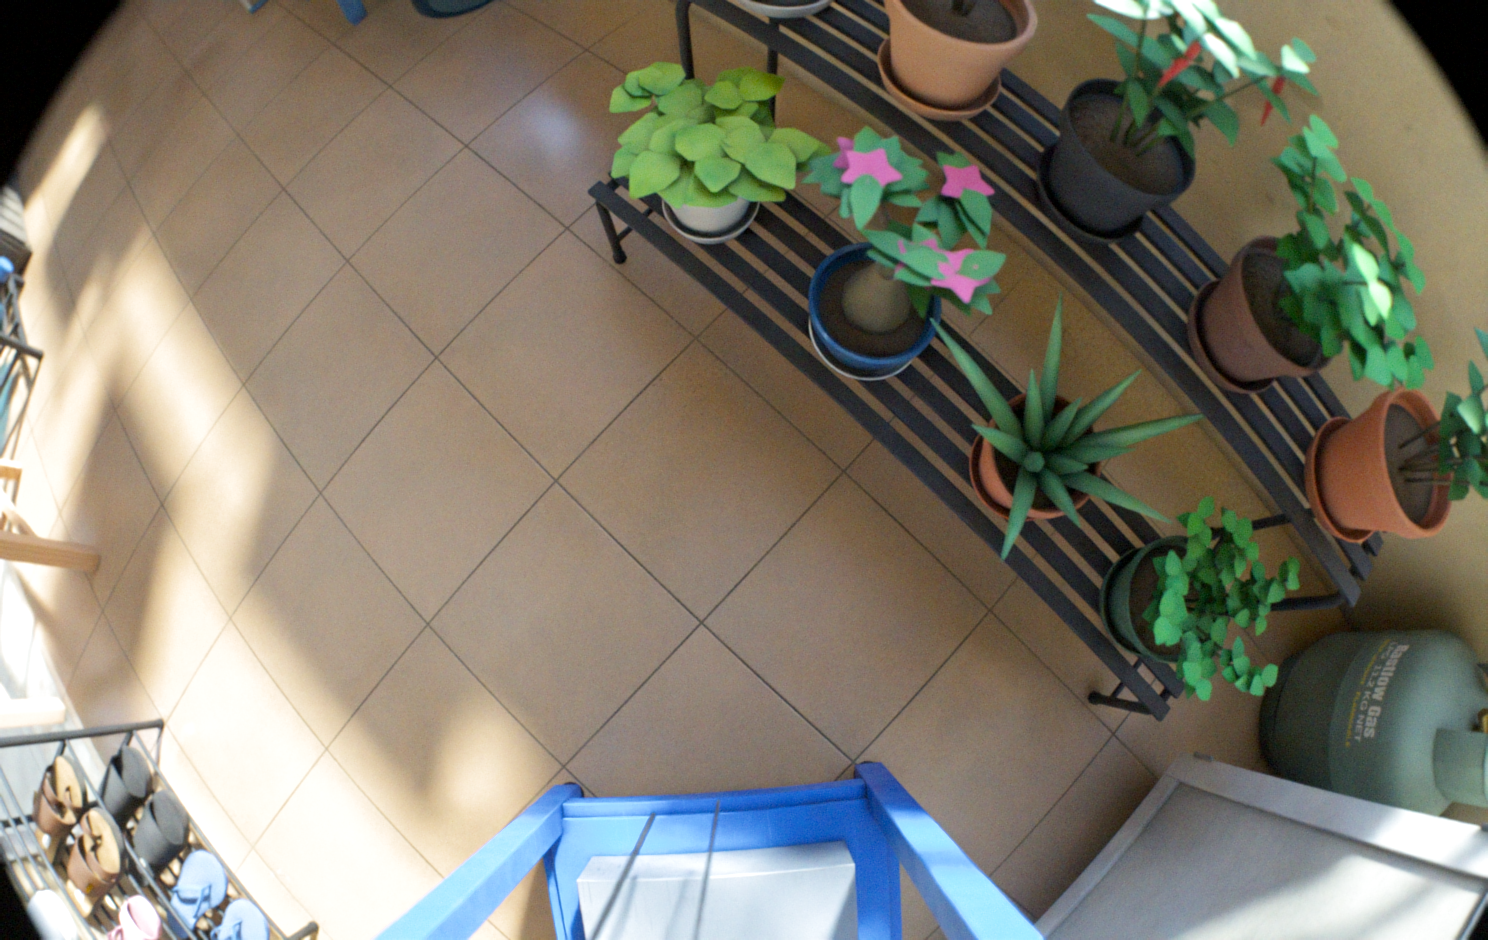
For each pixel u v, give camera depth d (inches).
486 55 47.79
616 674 42.76
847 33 27.39
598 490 43.94
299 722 42.08
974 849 41.65
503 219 45.96
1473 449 15.41
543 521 43.71
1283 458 25.34
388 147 46.80
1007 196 26.39
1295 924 20.49
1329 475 23.59
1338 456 22.87
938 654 43.01
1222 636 27.81
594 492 43.92
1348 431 22.43
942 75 23.73
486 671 42.68
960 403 44.69
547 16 48.25
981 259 22.62
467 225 45.92
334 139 47.01
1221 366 24.79
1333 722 32.82
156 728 40.94
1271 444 25.40
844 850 34.30
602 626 43.06
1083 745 42.38
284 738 41.93
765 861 33.76
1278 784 28.08
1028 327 45.32
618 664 42.82
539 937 40.77
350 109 47.36
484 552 43.48
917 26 21.35
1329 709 33.58
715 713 42.55
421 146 46.76
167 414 44.42
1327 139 14.51
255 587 43.05
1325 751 33.17
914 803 31.59
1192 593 31.37
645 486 43.98
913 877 25.38
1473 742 21.65
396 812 41.56
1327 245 18.09
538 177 46.34
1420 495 20.33
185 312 45.39
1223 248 31.05
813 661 42.93
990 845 41.68
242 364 44.83
